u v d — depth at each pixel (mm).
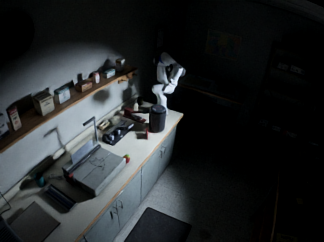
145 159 1923
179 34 3536
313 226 1302
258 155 3429
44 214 1252
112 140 2079
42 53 1319
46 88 1469
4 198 1188
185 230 2216
